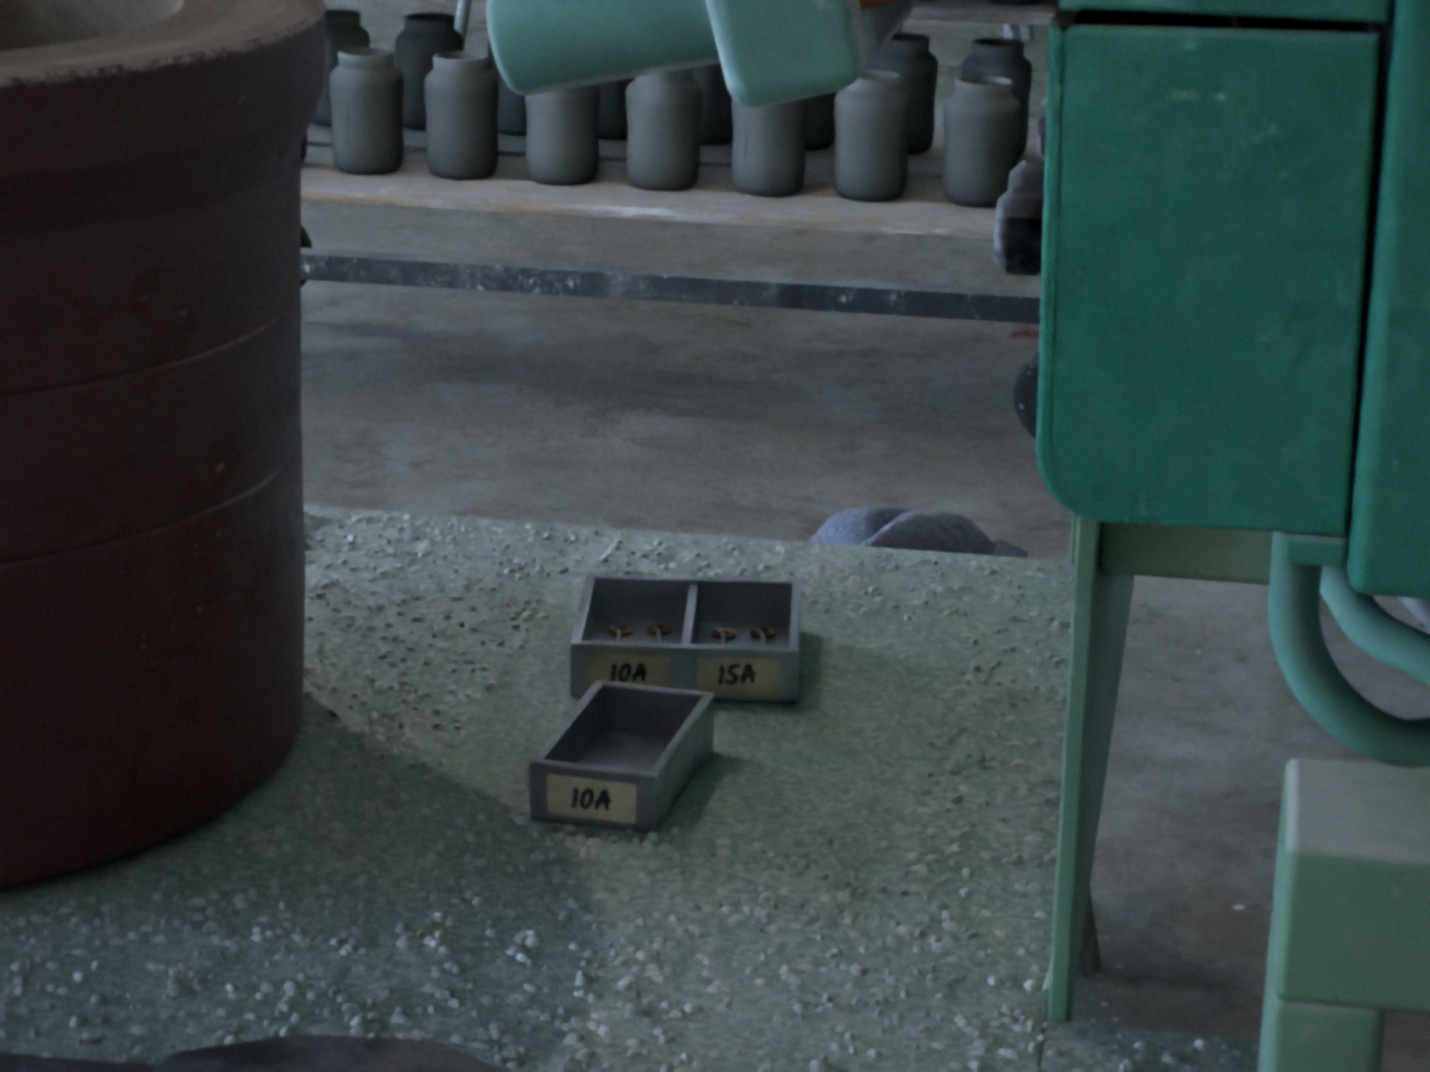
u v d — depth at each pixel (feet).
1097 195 1.316
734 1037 2.357
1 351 2.408
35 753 2.531
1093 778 2.575
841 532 6.730
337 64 11.815
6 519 2.455
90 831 2.588
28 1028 2.351
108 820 2.598
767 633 3.191
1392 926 1.932
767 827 2.744
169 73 2.418
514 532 3.544
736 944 2.514
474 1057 2.319
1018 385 10.635
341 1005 2.398
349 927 2.533
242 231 2.582
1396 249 1.287
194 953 2.481
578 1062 2.315
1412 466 1.315
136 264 2.469
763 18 1.316
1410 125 1.269
